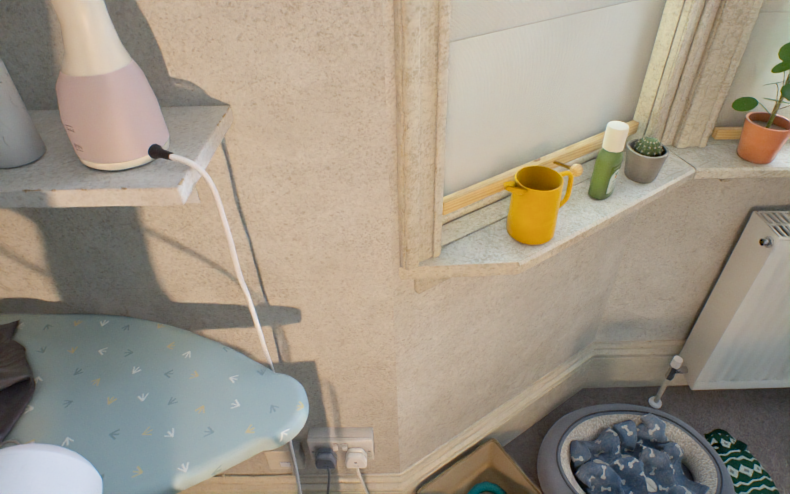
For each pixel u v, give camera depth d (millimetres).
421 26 581
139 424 653
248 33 571
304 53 586
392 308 857
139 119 483
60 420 659
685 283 1391
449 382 1122
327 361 947
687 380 1492
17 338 771
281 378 710
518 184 796
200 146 538
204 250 773
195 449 626
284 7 554
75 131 473
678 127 1084
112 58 451
